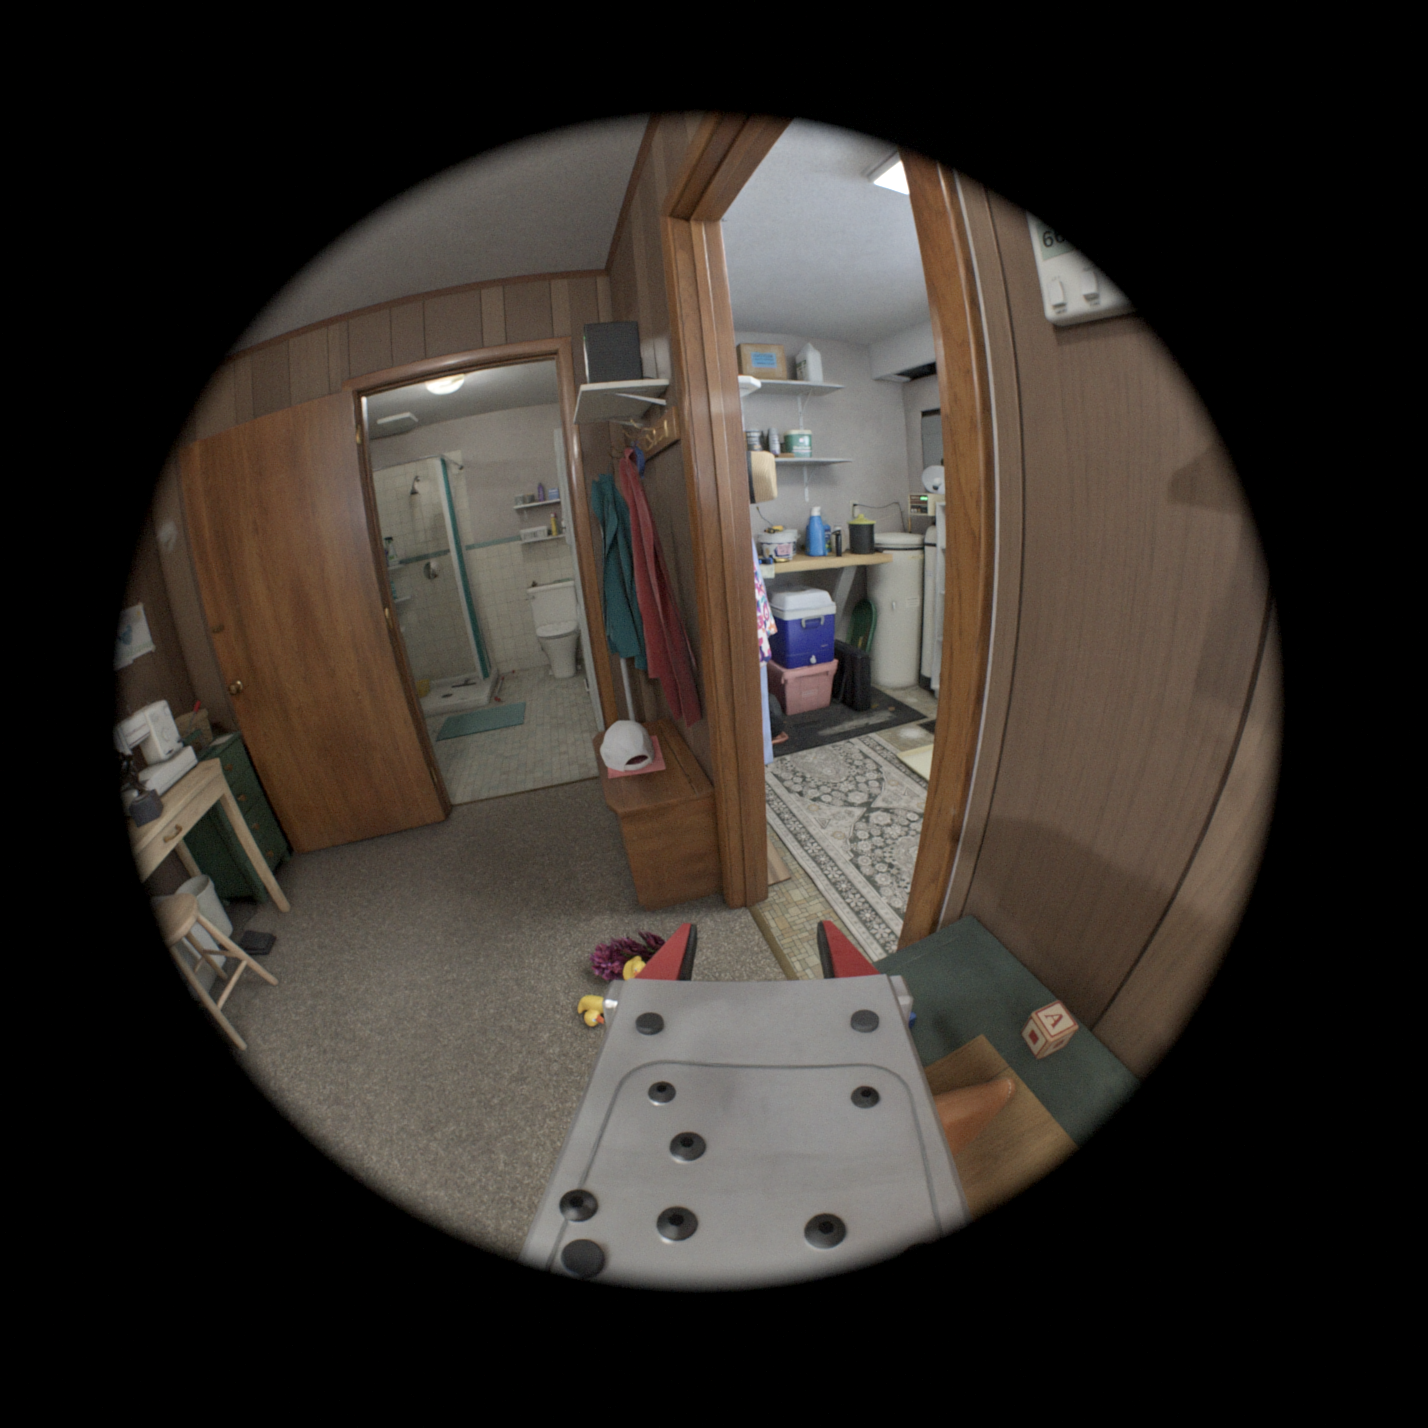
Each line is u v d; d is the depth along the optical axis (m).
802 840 1.905
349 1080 0.928
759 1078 0.074
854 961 0.133
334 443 1.522
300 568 1.623
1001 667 0.386
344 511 1.636
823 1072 0.074
